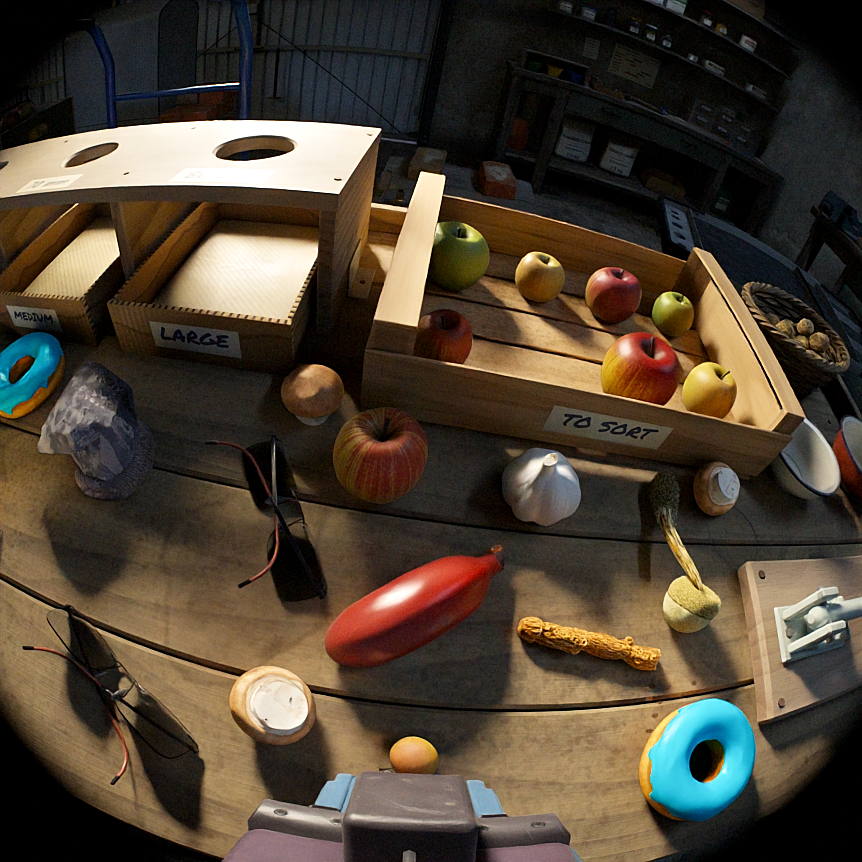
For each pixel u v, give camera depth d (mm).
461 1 2273
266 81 2792
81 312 351
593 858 179
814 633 242
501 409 365
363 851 71
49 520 266
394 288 342
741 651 290
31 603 221
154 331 367
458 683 262
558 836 90
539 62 2319
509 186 1552
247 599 273
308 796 196
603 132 2927
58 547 256
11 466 282
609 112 2325
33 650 200
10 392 292
